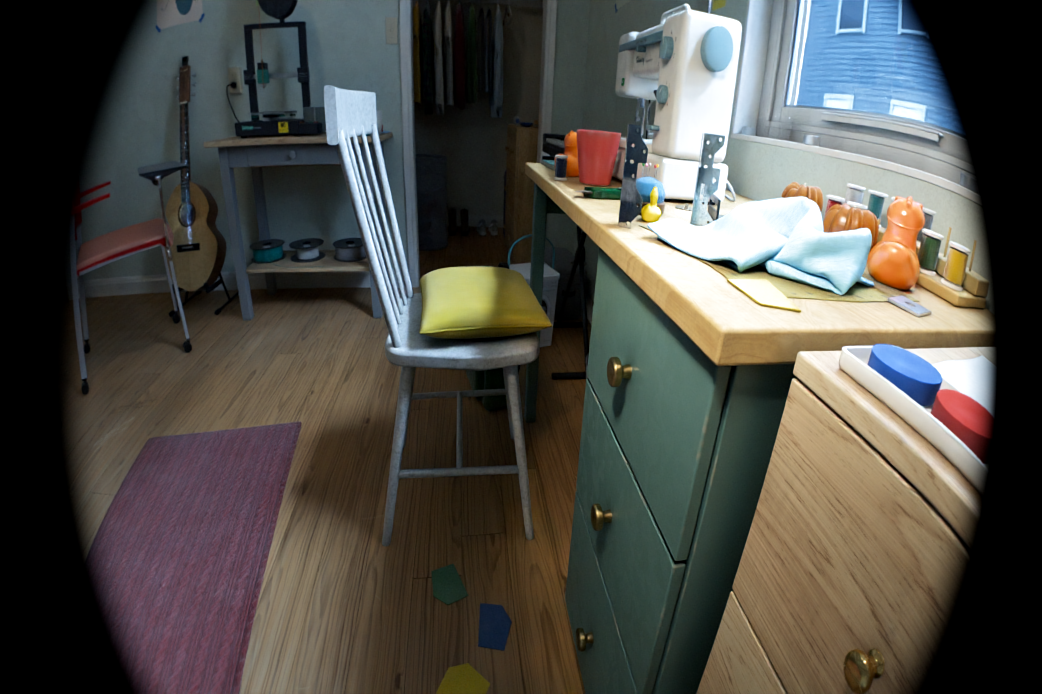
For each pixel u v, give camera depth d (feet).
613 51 6.695
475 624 3.197
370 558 3.604
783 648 1.134
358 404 5.458
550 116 8.352
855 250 1.412
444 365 3.241
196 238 7.168
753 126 3.733
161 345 6.370
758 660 1.241
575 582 2.776
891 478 0.817
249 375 5.839
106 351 6.074
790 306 1.263
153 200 7.627
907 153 2.270
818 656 0.999
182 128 6.889
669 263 1.585
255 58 7.190
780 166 3.155
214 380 5.664
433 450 4.819
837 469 0.970
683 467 1.387
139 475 4.001
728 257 1.537
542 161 4.371
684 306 1.299
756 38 3.468
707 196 2.188
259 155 6.471
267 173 7.902
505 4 12.011
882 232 2.024
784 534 1.153
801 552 1.084
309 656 2.864
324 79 7.535
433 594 3.370
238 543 3.529
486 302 3.345
